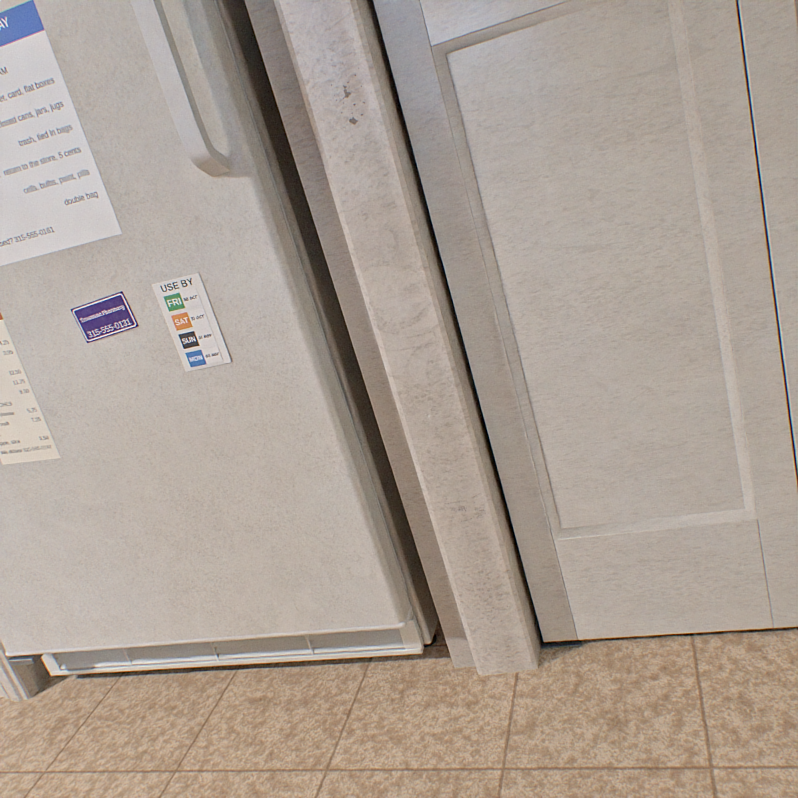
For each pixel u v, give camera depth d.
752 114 0.842
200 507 1.137
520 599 1.120
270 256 0.955
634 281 0.949
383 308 0.980
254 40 0.981
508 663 1.152
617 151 0.897
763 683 1.009
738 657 1.062
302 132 0.938
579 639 1.162
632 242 0.932
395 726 1.121
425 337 0.986
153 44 0.846
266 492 1.096
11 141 0.981
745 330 0.929
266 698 1.261
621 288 0.956
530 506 1.094
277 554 1.135
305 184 0.962
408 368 1.005
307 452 1.053
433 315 0.974
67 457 1.163
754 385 0.952
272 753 1.140
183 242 0.977
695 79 0.841
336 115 0.902
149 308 1.026
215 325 1.010
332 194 0.959
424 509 1.104
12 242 1.039
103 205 0.984
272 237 0.946
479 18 0.870
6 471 1.205
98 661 1.416
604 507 1.077
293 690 1.261
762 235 0.884
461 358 1.033
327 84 0.891
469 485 1.055
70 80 0.930
